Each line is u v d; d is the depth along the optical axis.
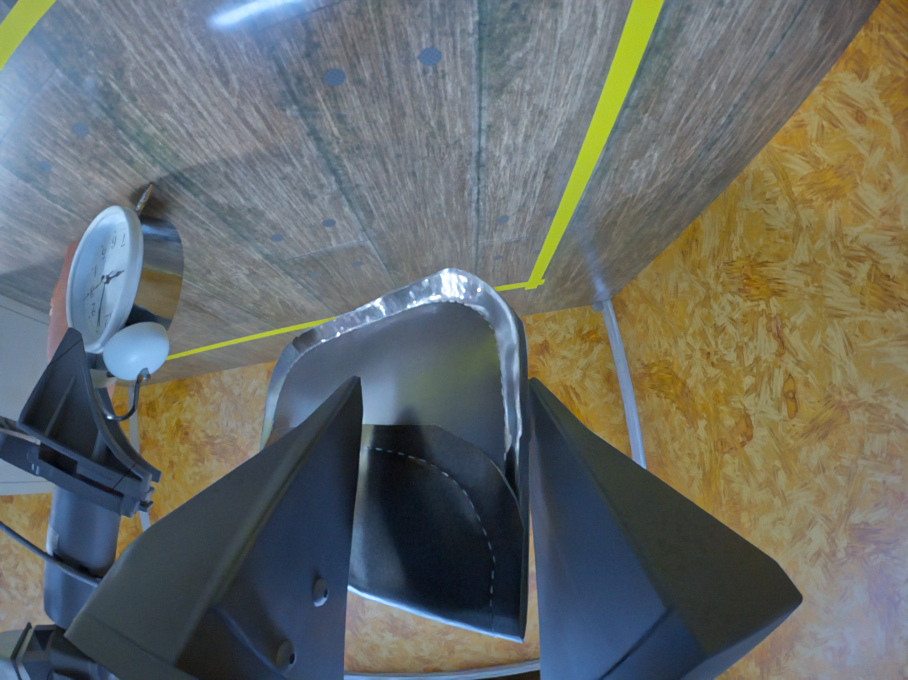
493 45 0.139
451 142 0.214
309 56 0.126
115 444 0.137
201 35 0.089
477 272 0.448
